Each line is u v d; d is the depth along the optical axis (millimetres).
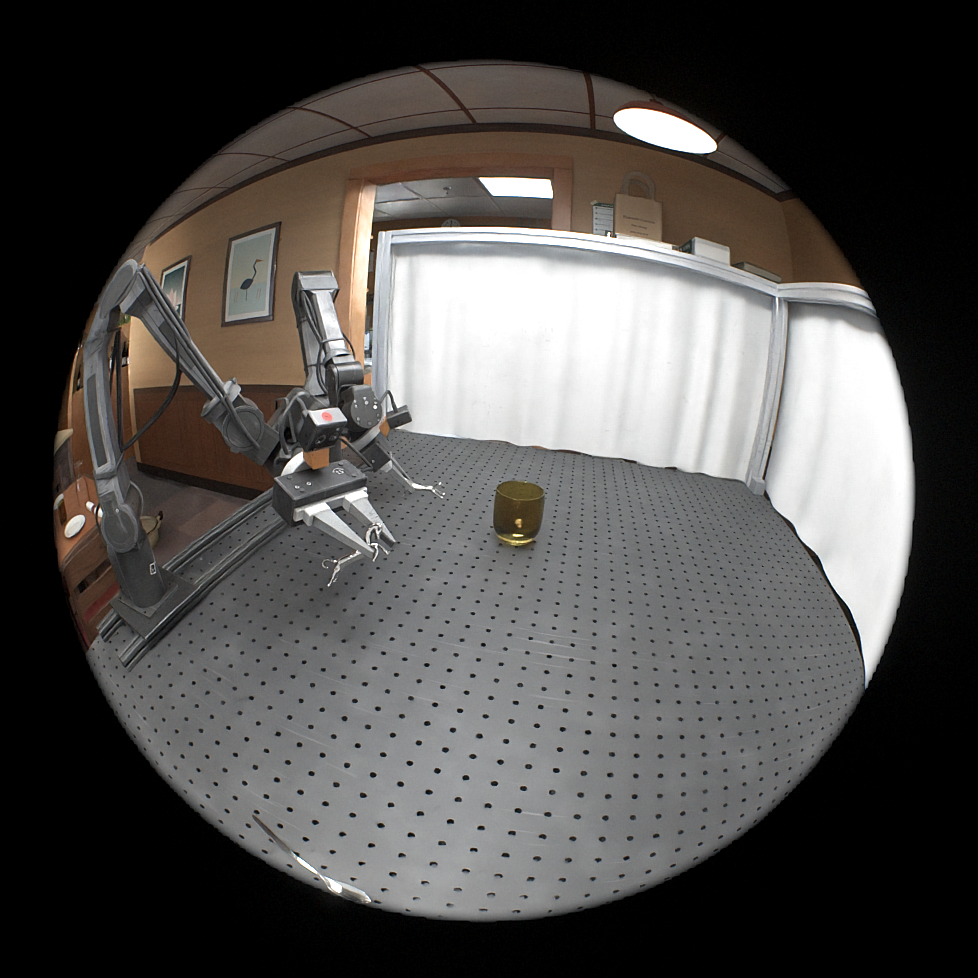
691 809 241
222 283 2116
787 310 780
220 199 1845
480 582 576
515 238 899
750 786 241
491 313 1040
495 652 453
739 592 562
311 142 1457
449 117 1379
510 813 265
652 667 430
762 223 1342
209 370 351
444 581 572
